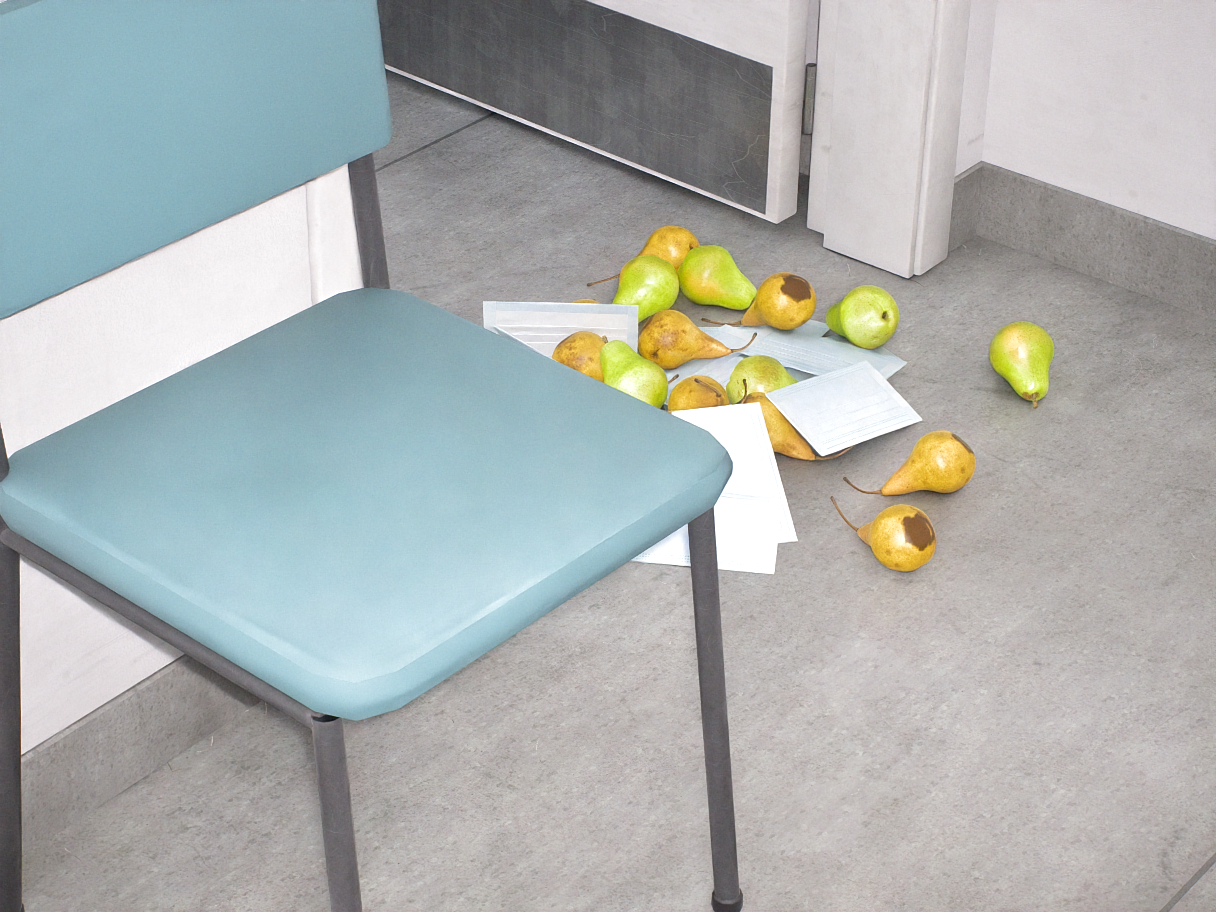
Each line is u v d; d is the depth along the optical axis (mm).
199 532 1924
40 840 2341
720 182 3353
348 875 1871
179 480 1982
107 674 2343
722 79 3280
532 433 2046
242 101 2027
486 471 1999
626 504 1964
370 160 2191
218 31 1991
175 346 2262
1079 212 3234
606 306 2990
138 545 1909
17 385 2132
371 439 2035
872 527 2704
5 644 2069
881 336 3058
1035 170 3258
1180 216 3151
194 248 2238
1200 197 3122
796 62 3219
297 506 1955
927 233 3226
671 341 2989
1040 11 3158
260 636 1824
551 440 2037
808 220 3347
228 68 2008
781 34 3188
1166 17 3051
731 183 3341
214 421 2054
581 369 2972
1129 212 3191
